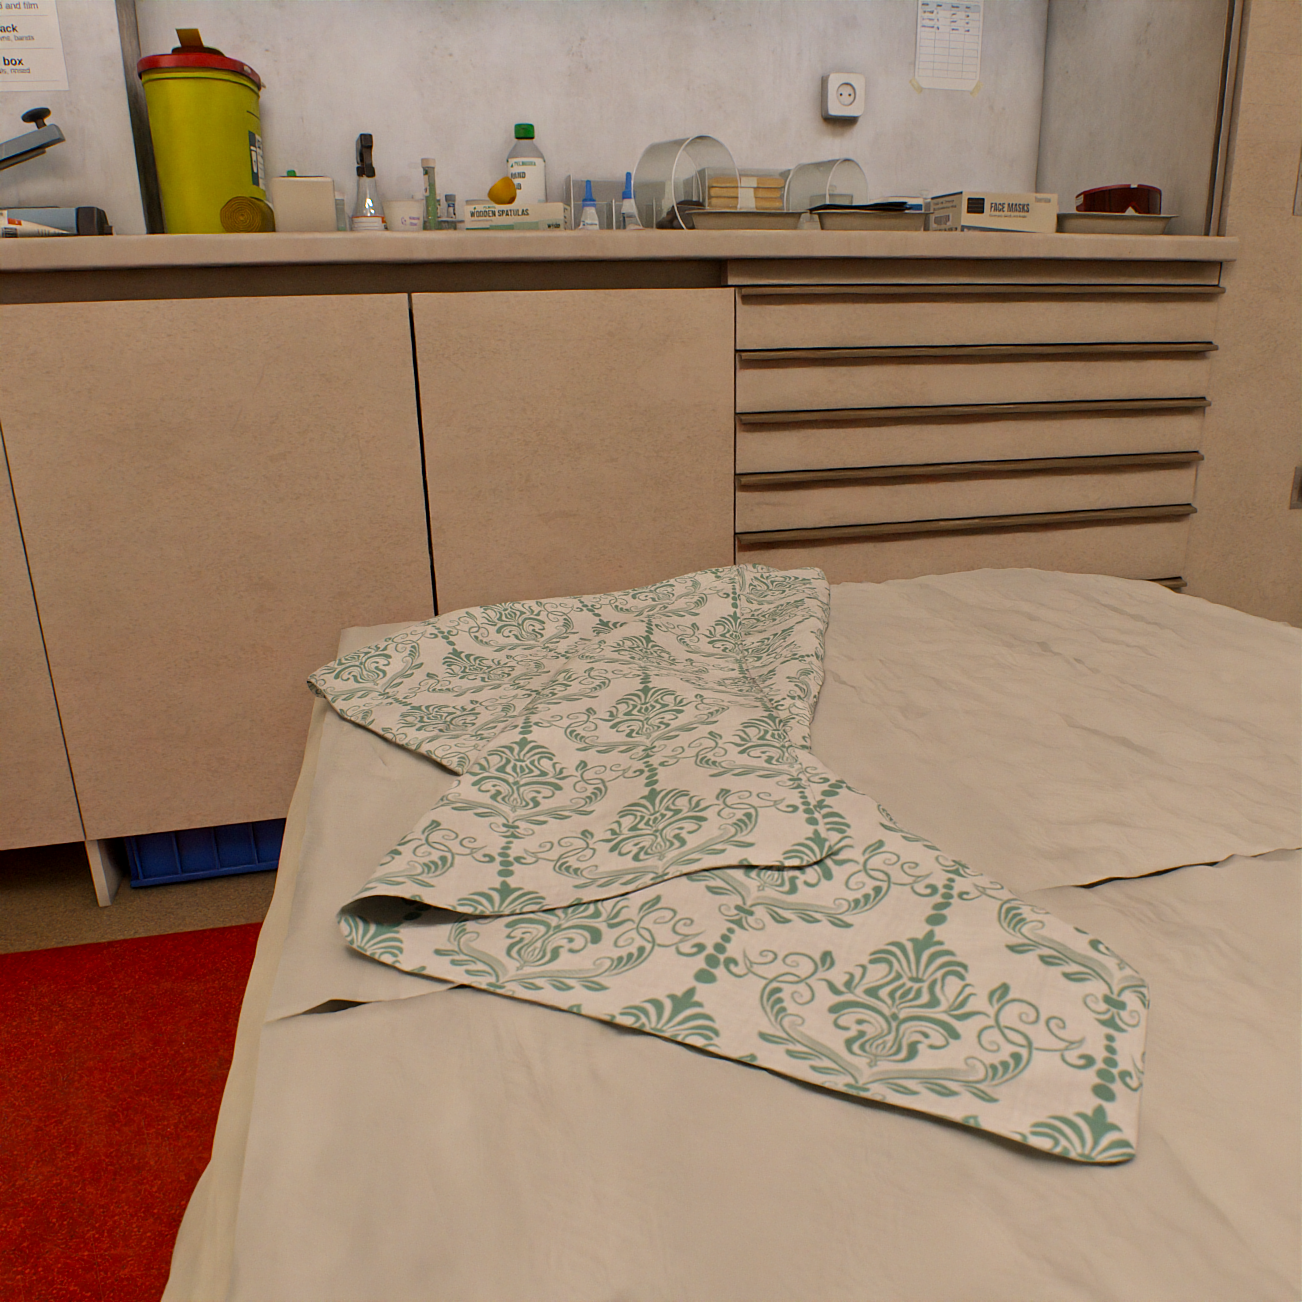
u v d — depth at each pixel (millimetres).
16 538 1451
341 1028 275
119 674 1541
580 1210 214
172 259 1369
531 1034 267
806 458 1703
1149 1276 196
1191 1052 254
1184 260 1732
